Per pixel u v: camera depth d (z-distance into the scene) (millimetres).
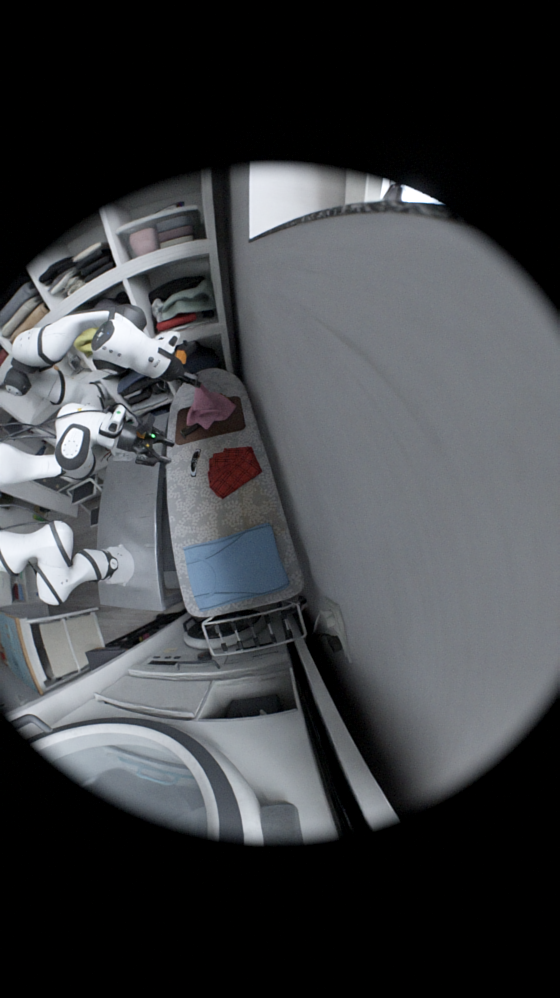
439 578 84
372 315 70
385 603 152
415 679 91
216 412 590
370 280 50
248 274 227
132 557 584
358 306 75
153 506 655
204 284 357
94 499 1385
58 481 912
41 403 418
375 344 84
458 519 68
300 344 183
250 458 532
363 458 151
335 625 316
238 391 662
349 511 203
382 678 151
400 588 127
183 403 639
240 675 366
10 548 120
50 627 464
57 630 511
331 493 242
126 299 283
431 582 91
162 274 312
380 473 133
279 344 248
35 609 700
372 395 111
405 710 90
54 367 306
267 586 428
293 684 288
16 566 128
